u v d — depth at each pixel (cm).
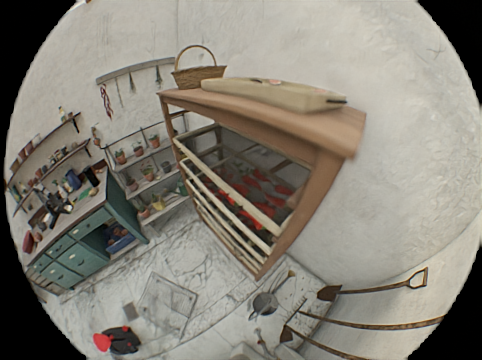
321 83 44.2
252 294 101.4
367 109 35.9
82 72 42.5
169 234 143.8
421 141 22.8
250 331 72.8
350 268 72.1
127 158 122.1
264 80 51.3
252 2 35.9
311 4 23.6
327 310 80.5
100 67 55.4
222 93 34.8
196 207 139.5
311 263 106.7
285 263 124.8
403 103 23.7
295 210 27.3
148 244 129.5
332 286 88.5
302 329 70.0
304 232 95.7
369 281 60.0
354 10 15.4
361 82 32.4
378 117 33.9
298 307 88.4
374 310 35.4
